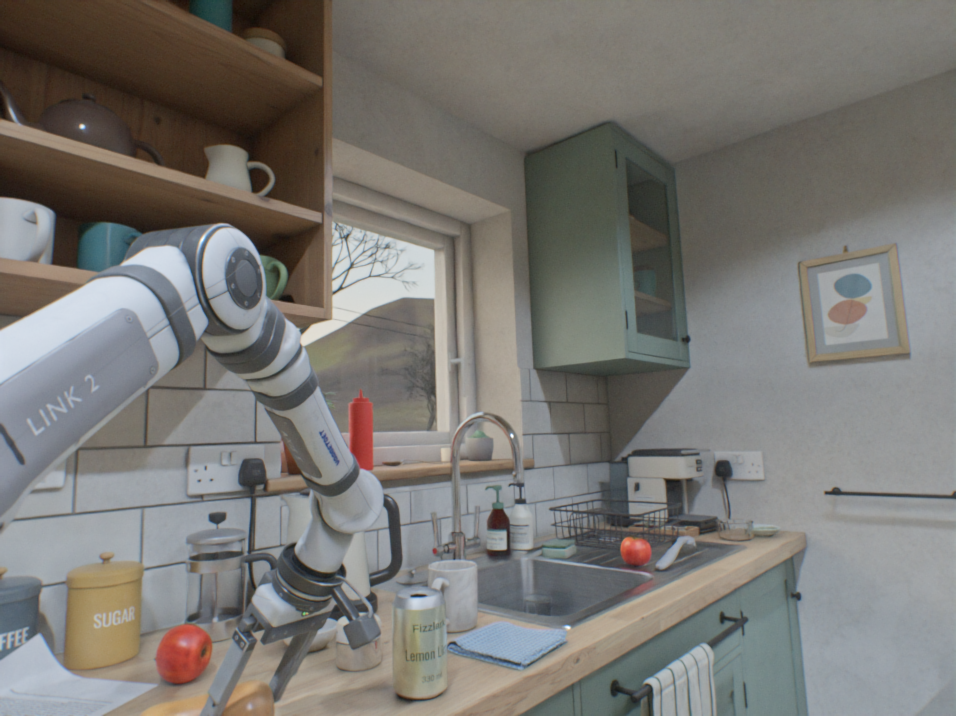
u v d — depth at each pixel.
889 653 1.603
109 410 0.293
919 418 1.598
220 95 1.095
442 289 1.964
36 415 0.253
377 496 0.596
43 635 0.904
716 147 2.010
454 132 1.751
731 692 1.353
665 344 1.896
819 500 1.740
